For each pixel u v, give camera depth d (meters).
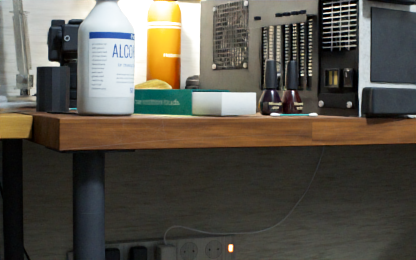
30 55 1.367
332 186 1.805
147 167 1.604
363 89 1.024
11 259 1.396
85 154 0.893
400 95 1.033
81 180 0.896
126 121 0.877
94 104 0.907
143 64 1.588
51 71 1.087
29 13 1.379
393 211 1.890
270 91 1.050
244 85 1.281
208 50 1.385
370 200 1.857
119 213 1.583
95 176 0.898
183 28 1.621
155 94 1.010
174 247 1.568
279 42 1.506
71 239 1.541
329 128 0.996
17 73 1.476
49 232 1.521
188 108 0.977
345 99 1.049
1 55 1.461
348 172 1.823
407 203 1.909
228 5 1.326
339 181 1.813
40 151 1.505
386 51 1.045
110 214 1.574
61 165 1.525
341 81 1.061
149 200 1.610
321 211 1.796
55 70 1.088
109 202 1.572
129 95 0.924
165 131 0.898
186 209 1.647
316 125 0.987
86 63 0.909
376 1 1.035
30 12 1.480
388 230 1.887
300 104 1.072
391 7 1.050
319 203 1.792
